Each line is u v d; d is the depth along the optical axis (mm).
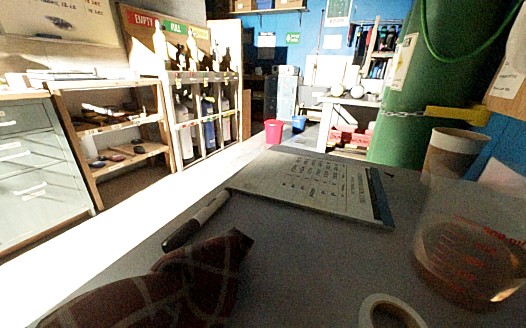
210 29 2710
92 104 1739
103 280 206
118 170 2066
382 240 271
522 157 451
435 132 375
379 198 348
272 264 231
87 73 1428
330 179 404
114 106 1786
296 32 3989
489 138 348
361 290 208
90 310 126
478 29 553
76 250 1258
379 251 254
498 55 627
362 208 322
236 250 200
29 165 1152
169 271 170
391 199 361
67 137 1346
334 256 245
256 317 181
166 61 1844
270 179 394
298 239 267
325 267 230
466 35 562
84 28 1582
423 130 685
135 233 1403
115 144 1977
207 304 170
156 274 160
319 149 1524
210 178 2132
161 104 1880
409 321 176
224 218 298
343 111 1843
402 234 283
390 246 262
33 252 1233
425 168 407
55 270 1133
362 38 3587
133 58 1886
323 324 178
